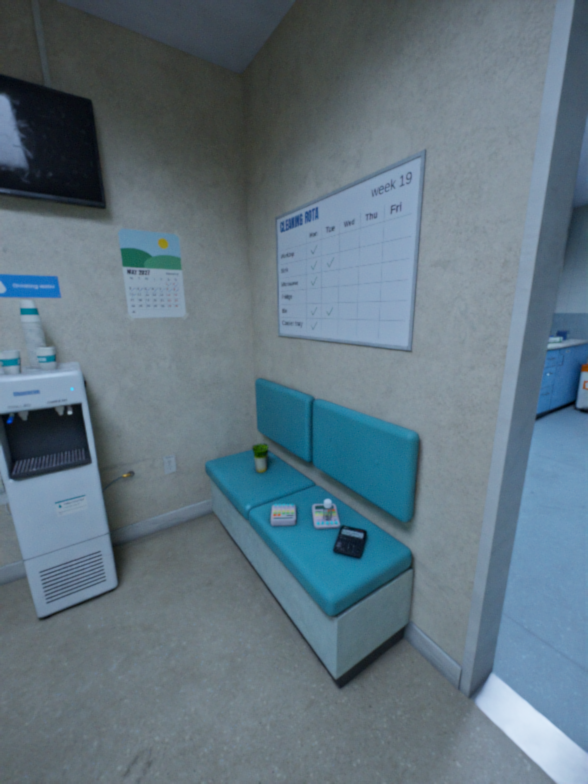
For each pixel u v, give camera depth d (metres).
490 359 0.952
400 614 1.301
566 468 2.835
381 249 1.213
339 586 1.098
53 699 1.184
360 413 1.366
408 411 1.220
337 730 1.089
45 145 1.399
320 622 1.175
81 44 1.462
